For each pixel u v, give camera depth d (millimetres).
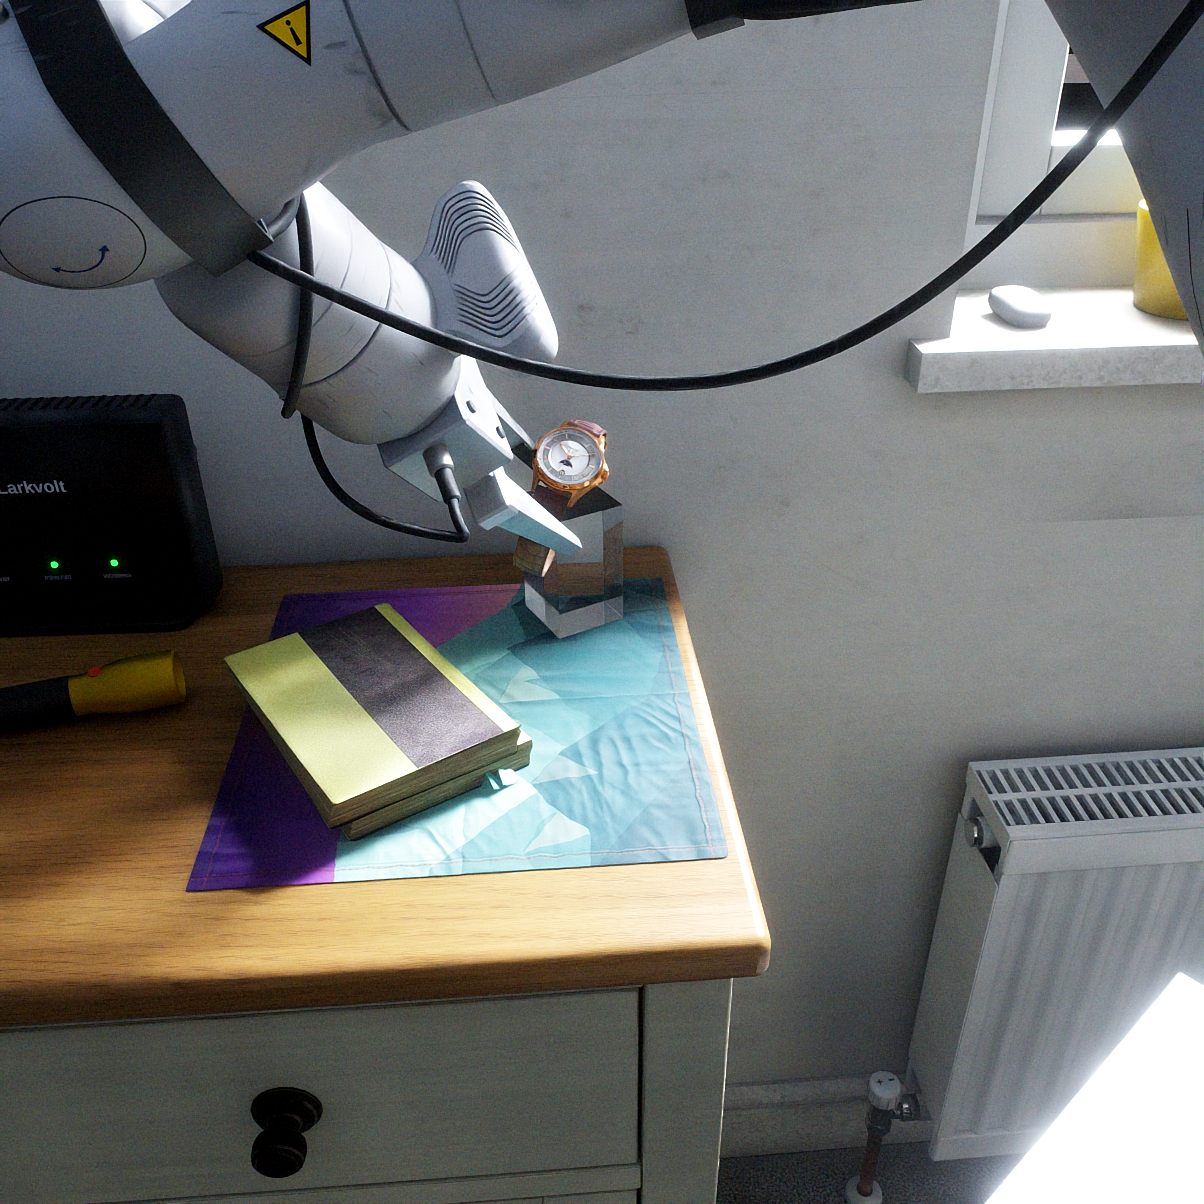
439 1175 616
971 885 971
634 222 730
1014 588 903
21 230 287
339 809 550
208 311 367
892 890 1075
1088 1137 637
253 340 379
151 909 536
